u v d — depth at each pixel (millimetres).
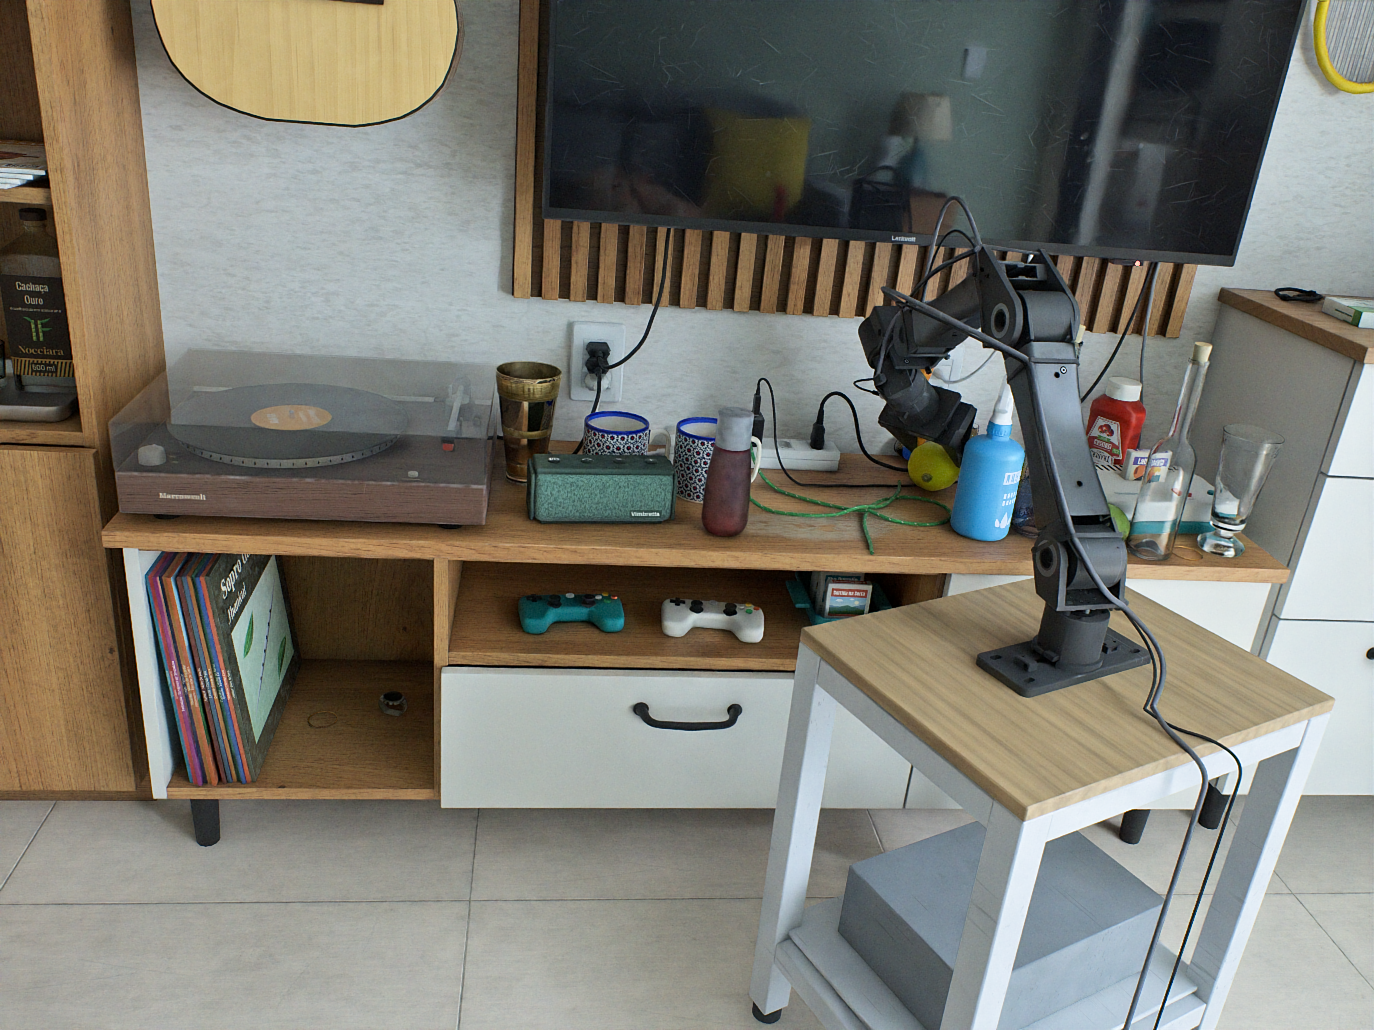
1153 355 1815
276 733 1652
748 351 1741
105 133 1395
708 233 1650
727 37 1391
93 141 1359
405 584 1811
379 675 1818
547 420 1540
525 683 1491
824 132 1448
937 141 1468
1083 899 1291
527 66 1521
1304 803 1934
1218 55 1462
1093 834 1806
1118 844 1788
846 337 1748
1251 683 1182
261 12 1345
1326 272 1789
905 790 1630
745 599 1694
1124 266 1737
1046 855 1357
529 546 1399
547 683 1494
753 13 1383
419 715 1725
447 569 1435
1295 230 1756
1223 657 1230
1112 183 1515
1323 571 1597
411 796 1567
